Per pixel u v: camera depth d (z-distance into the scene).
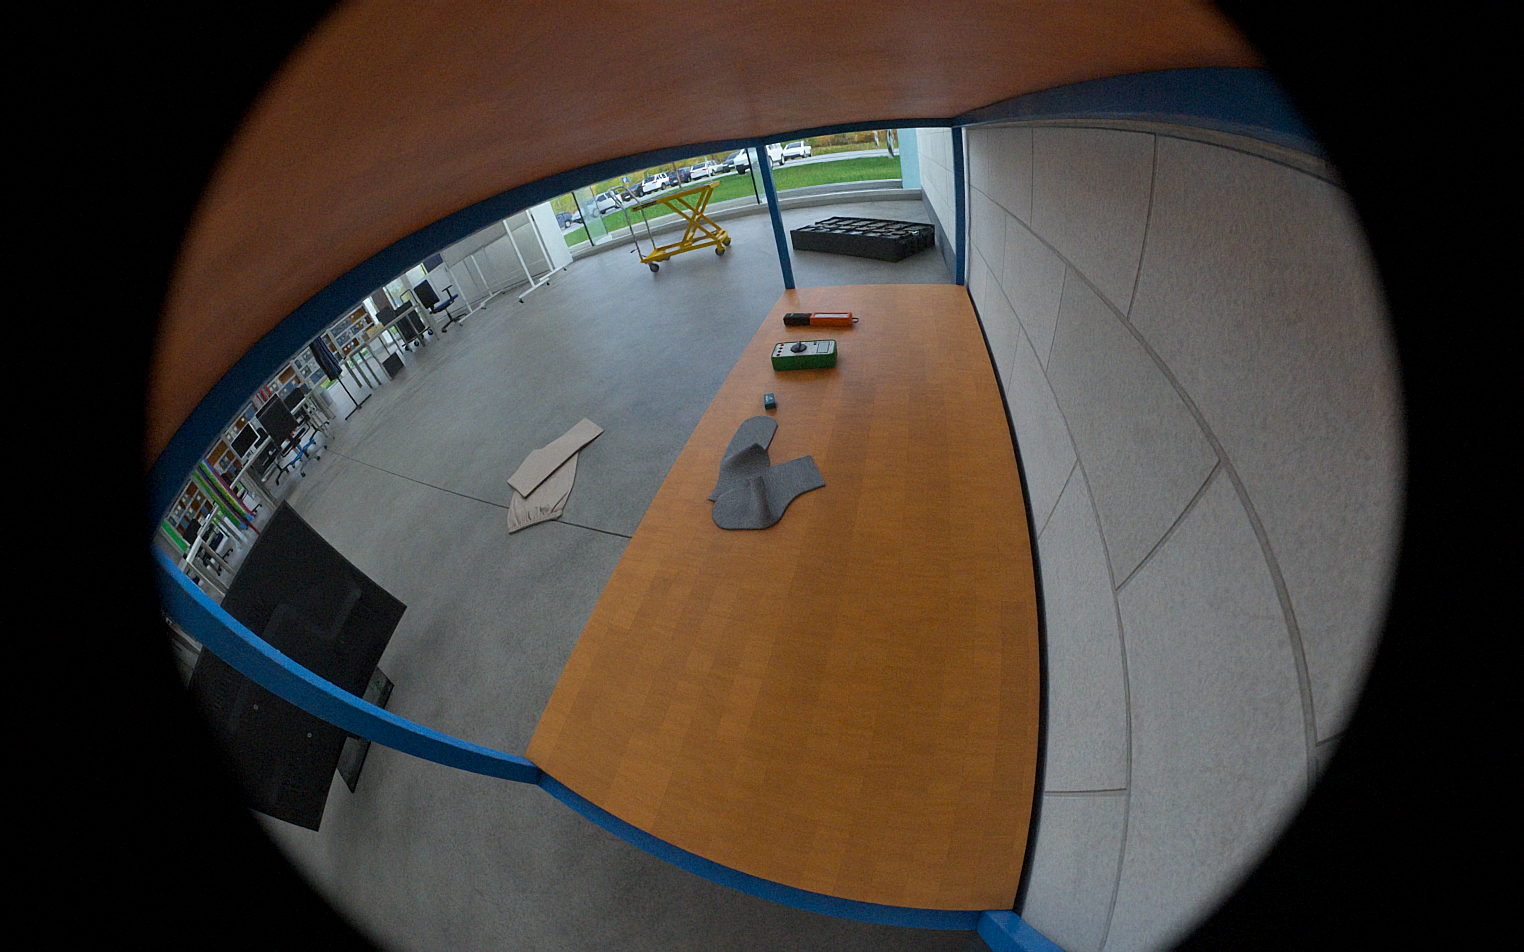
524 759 0.427
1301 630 0.063
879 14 0.108
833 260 2.380
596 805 0.394
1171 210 0.172
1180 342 0.200
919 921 0.227
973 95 0.380
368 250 0.197
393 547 1.196
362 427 2.834
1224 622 0.129
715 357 1.652
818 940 0.303
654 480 1.157
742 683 0.505
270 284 0.083
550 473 1.278
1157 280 0.218
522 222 4.252
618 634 0.593
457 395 2.293
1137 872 0.092
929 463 0.732
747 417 0.953
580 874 0.403
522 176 0.321
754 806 0.373
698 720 0.472
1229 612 0.127
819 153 30.156
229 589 0.289
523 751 0.600
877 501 0.694
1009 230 0.679
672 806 0.381
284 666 0.135
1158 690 0.179
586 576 0.938
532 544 1.059
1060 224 0.413
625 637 0.587
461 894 0.307
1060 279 0.450
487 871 0.371
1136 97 0.122
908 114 0.772
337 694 0.186
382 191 0.113
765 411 0.956
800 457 0.811
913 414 0.843
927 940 0.266
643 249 4.378
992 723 0.387
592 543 1.019
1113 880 0.109
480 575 1.001
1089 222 0.326
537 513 1.142
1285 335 0.087
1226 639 0.123
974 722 0.395
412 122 0.072
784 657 0.524
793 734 0.439
